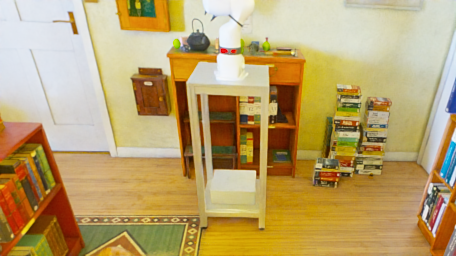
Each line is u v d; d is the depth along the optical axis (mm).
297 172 3164
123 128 3082
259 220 2405
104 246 2234
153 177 2956
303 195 2859
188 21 2653
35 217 1706
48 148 1821
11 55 2770
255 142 3222
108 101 2941
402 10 2723
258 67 2210
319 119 3175
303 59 2516
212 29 2696
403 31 2809
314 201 2796
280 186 2952
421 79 3040
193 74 2001
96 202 2622
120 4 2479
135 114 3021
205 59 2479
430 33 2833
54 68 2847
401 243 2431
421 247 2408
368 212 2713
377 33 2803
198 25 2673
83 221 2425
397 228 2568
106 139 3206
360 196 2894
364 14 2718
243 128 2987
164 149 3209
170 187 2846
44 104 2989
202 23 2667
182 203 2673
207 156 2567
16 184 1578
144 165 3113
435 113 3131
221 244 2319
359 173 3201
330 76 2966
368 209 2747
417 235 2513
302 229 2496
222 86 1886
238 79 1949
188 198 2732
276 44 2791
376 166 3166
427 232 2465
